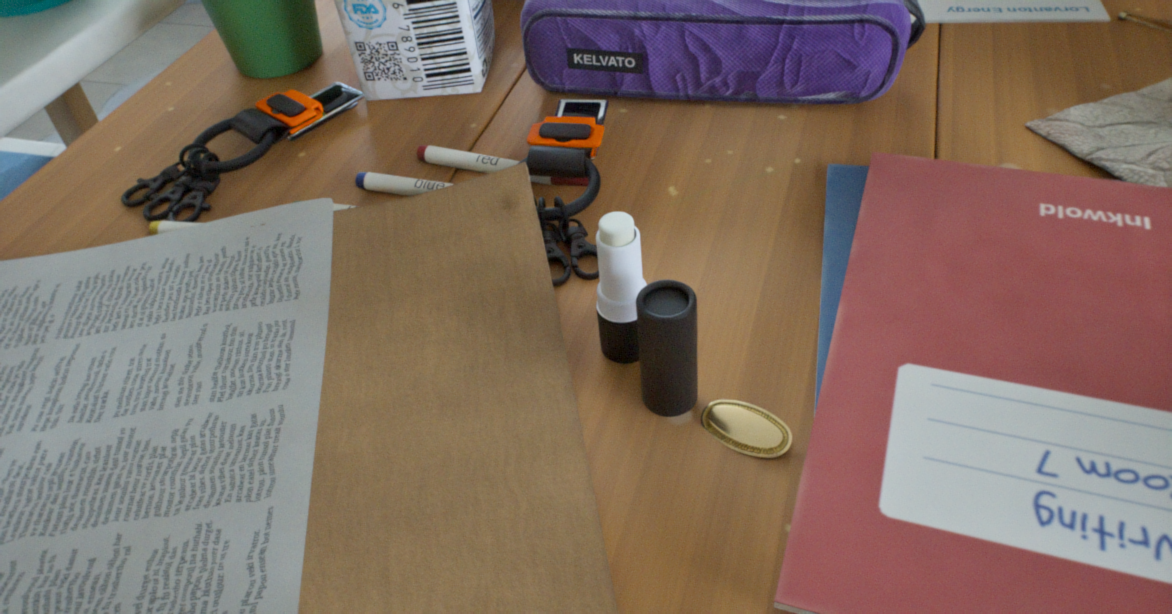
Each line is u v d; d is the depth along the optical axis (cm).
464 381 33.4
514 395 32.6
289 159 46.6
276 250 39.4
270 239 39.9
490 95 49.9
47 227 43.8
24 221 44.3
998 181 39.2
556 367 33.4
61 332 37.3
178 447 32.2
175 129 49.8
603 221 30.9
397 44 47.5
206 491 30.7
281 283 38.1
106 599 28.0
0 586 28.6
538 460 30.5
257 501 30.2
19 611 27.9
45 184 46.7
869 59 43.4
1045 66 47.7
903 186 39.5
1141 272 34.4
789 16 43.3
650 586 27.4
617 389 33.3
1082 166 41.1
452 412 32.3
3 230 43.9
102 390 34.6
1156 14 50.8
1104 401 30.1
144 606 27.7
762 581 27.2
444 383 33.4
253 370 34.8
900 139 43.7
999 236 36.6
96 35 54.6
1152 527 26.6
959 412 30.3
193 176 45.4
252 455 31.7
